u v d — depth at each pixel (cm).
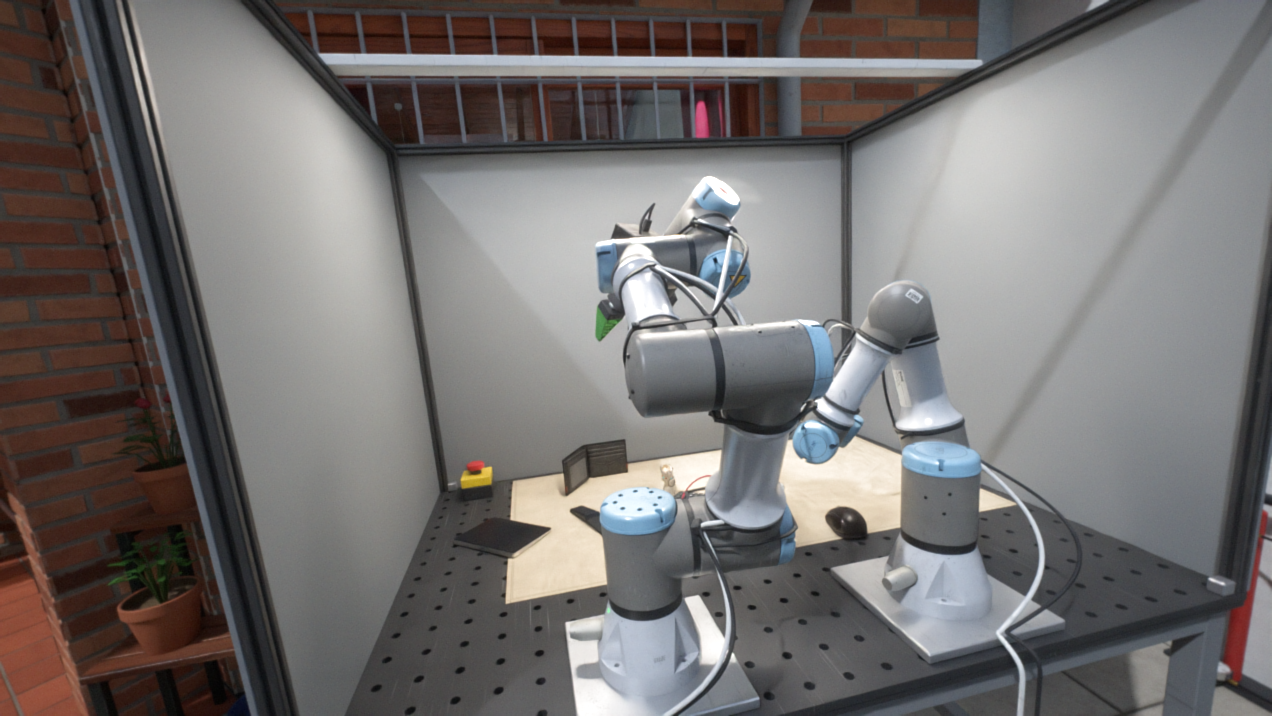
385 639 71.4
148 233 35.4
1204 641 68.4
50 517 141.4
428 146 112.3
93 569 148.8
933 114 106.8
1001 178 93.6
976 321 102.3
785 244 135.7
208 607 165.7
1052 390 88.9
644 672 55.6
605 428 133.7
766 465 49.4
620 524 54.7
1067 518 89.0
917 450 67.0
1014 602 66.4
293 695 44.4
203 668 172.0
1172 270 70.7
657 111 167.6
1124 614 64.6
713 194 62.5
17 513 148.7
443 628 72.8
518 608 76.0
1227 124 63.6
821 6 172.4
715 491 55.4
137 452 156.0
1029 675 62.4
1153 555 76.4
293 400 55.1
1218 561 69.4
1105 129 76.6
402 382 101.8
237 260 47.3
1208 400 68.5
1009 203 92.7
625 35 163.5
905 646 62.1
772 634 66.1
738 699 54.6
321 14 145.6
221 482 38.9
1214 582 67.0
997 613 64.6
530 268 123.0
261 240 52.2
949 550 64.2
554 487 122.6
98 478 149.2
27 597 243.2
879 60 90.4
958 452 65.1
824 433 71.4
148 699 160.4
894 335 65.9
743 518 53.2
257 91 55.1
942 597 65.2
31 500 138.5
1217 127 64.5
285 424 52.7
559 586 80.8
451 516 110.9
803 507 101.4
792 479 115.8
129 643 132.6
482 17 154.5
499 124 690.6
